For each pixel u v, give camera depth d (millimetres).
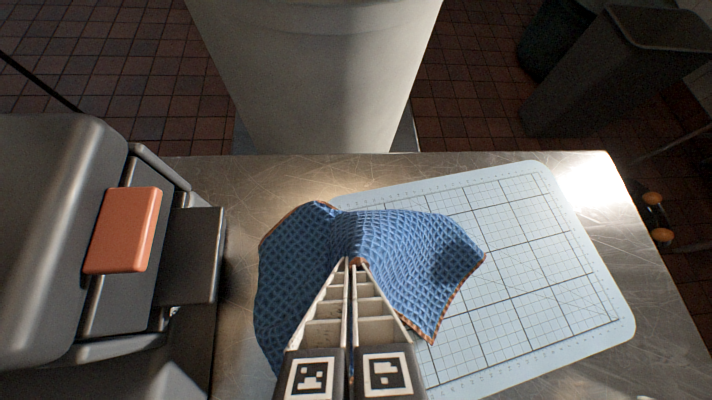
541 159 325
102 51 1472
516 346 235
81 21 1551
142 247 105
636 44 964
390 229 200
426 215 237
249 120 410
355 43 255
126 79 1413
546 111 1389
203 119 1364
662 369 242
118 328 115
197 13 264
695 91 1664
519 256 269
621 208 309
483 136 1516
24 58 1400
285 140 405
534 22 1601
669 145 1336
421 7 249
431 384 216
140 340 128
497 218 283
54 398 133
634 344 249
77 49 1460
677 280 1287
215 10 231
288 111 339
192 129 1334
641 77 1123
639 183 1470
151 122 1325
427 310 233
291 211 262
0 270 82
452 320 238
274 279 228
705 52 999
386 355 83
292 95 311
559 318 248
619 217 304
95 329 104
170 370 150
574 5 1301
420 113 1534
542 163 319
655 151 1396
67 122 104
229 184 269
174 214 167
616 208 308
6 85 1323
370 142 444
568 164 327
